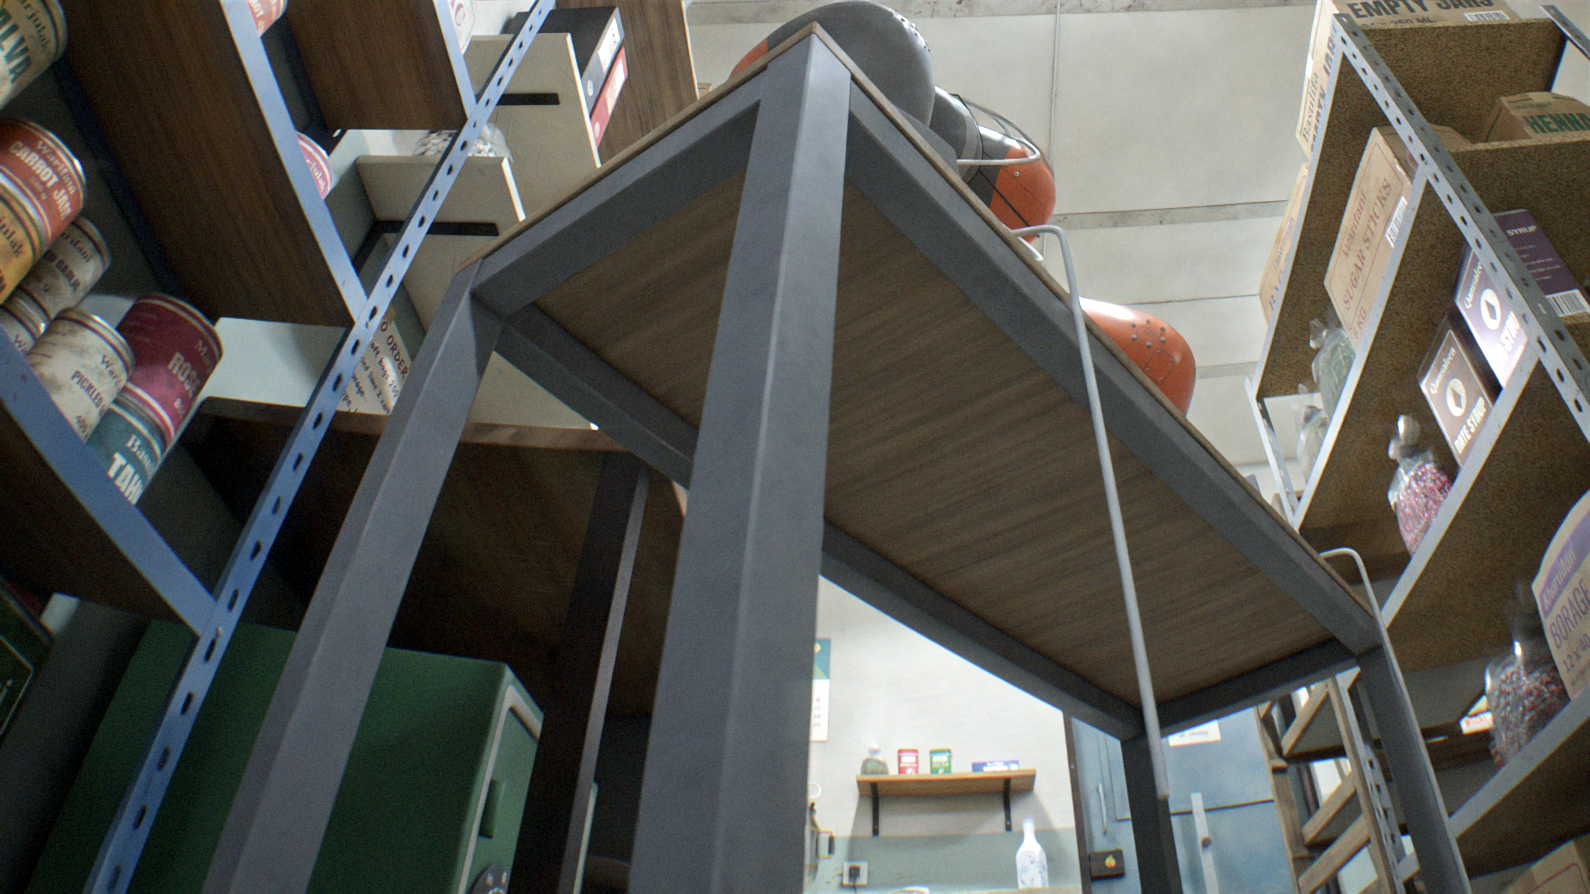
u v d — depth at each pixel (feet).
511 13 6.492
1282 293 6.763
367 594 1.612
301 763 1.294
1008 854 9.284
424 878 1.920
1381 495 6.186
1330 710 5.901
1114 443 2.809
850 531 3.013
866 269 2.434
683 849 0.785
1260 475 13.805
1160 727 3.711
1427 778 2.899
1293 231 6.574
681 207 2.173
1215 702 3.660
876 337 2.554
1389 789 5.166
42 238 1.953
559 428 3.115
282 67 3.843
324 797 1.285
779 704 0.954
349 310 2.980
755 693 0.938
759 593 1.041
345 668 1.478
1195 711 3.679
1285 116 10.811
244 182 2.801
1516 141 4.729
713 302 2.486
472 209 4.517
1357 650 3.421
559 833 1.960
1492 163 4.743
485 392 5.179
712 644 0.986
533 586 3.518
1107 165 11.069
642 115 7.837
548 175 5.821
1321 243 6.588
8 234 1.832
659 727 0.929
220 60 2.580
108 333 2.028
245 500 3.113
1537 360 3.633
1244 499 2.899
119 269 2.755
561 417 5.273
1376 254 5.466
